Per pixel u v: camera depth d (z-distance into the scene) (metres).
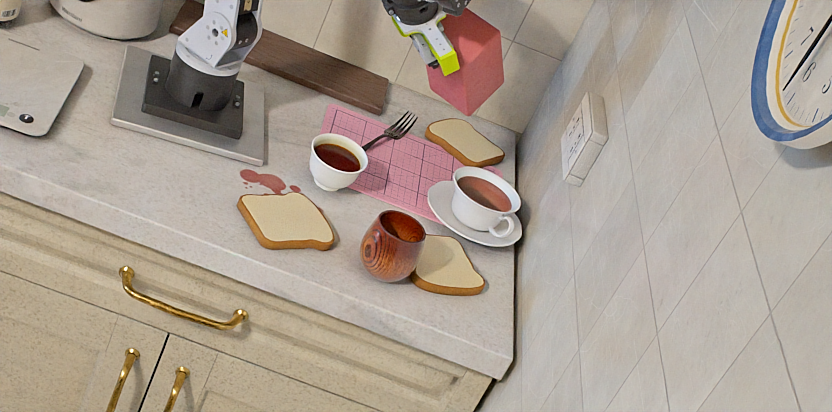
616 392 1.203
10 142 1.536
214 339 1.641
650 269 1.240
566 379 1.366
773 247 0.990
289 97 1.892
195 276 1.589
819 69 0.963
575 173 1.598
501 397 1.595
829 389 0.829
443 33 1.572
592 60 1.807
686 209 1.207
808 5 1.032
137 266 1.596
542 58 2.011
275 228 1.574
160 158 1.630
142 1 1.803
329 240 1.598
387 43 2.028
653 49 1.525
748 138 1.125
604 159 1.549
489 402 1.643
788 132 0.941
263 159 1.703
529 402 1.468
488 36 1.610
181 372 1.671
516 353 1.604
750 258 1.023
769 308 0.956
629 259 1.313
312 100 1.912
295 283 1.538
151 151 1.635
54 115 1.586
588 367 1.310
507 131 2.078
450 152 1.928
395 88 2.051
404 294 1.588
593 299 1.379
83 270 1.611
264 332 1.635
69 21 1.812
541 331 1.531
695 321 1.083
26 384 1.725
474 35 1.614
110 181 1.548
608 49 1.741
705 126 1.244
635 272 1.279
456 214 1.755
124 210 1.511
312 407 1.686
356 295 1.548
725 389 0.977
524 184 1.929
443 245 1.692
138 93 1.717
